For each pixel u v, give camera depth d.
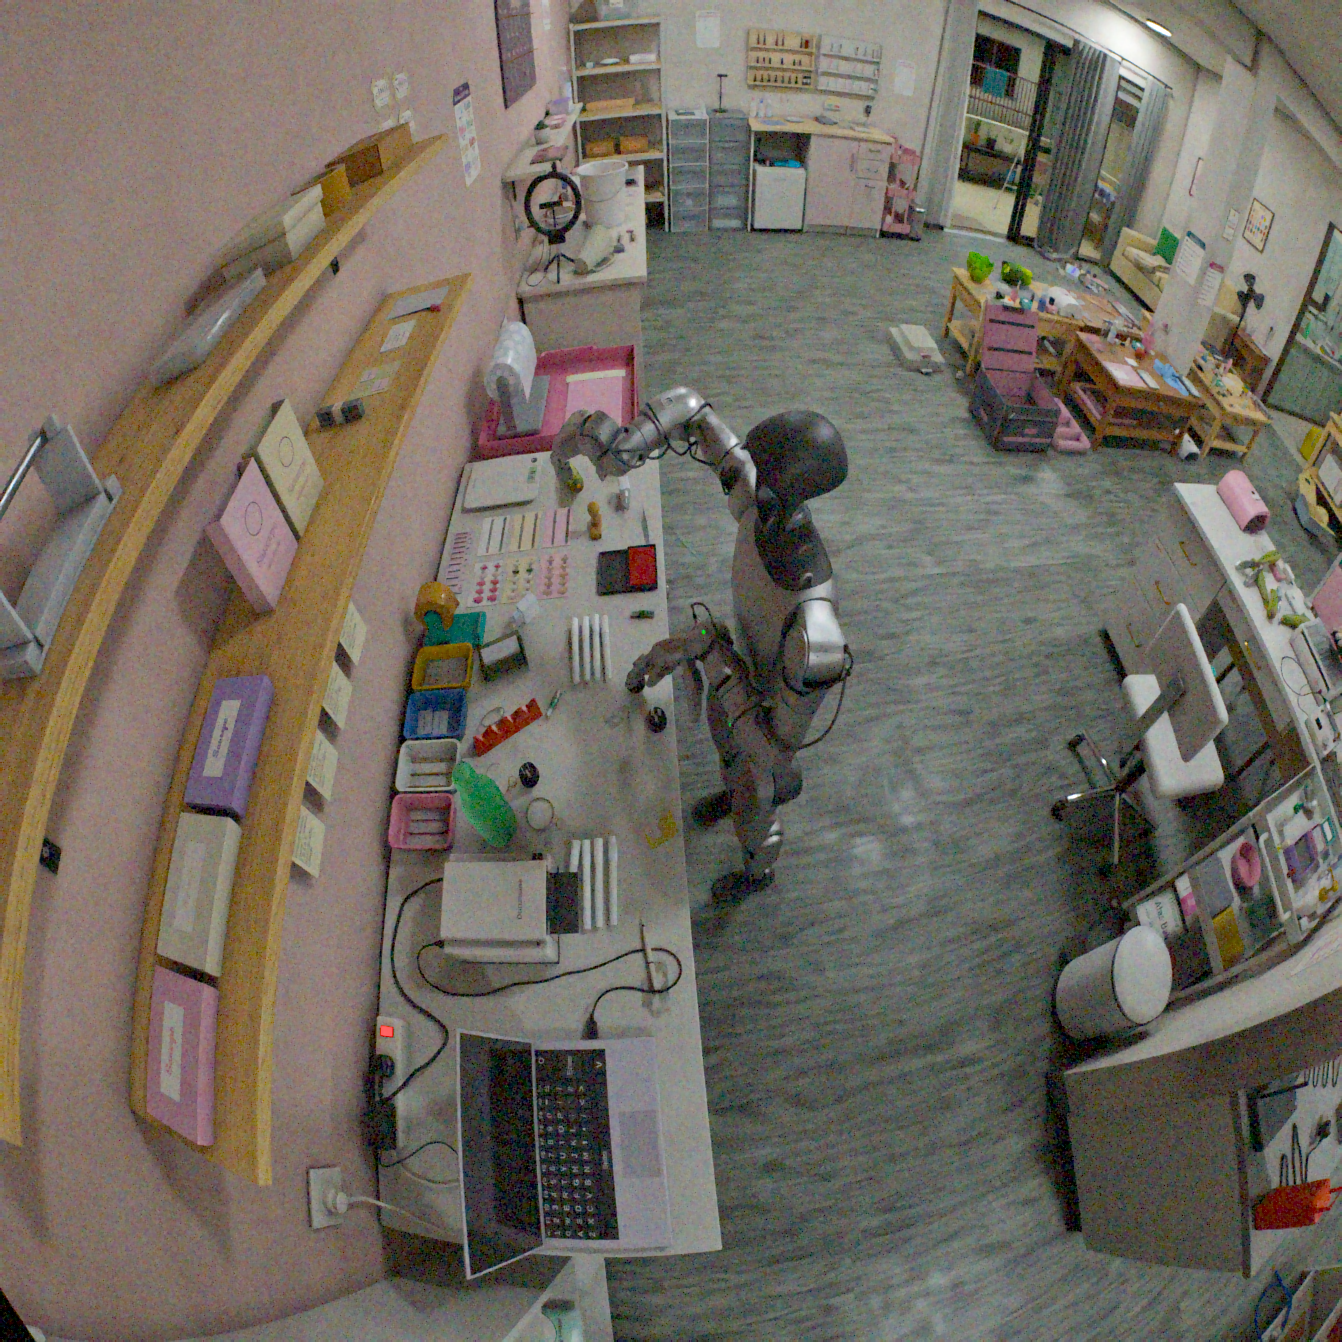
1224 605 1.409
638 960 0.856
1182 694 1.168
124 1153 0.174
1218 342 3.851
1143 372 2.701
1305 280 2.705
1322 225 2.257
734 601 0.930
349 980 0.713
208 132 0.380
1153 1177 0.719
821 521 2.497
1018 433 2.764
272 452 0.531
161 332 0.384
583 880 0.911
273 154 0.537
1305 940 0.733
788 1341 0.895
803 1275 1.013
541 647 1.189
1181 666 1.178
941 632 2.175
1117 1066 0.961
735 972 1.509
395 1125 0.628
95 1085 0.176
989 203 5.901
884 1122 1.252
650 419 0.912
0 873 0.094
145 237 0.321
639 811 1.000
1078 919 1.527
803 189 4.214
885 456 2.768
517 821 0.979
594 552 1.338
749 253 4.196
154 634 0.404
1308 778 0.966
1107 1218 0.827
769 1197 1.149
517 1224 0.540
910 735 1.930
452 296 0.957
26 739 0.141
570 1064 0.740
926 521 2.519
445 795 0.957
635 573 1.285
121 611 0.351
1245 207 2.005
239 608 0.538
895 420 2.947
